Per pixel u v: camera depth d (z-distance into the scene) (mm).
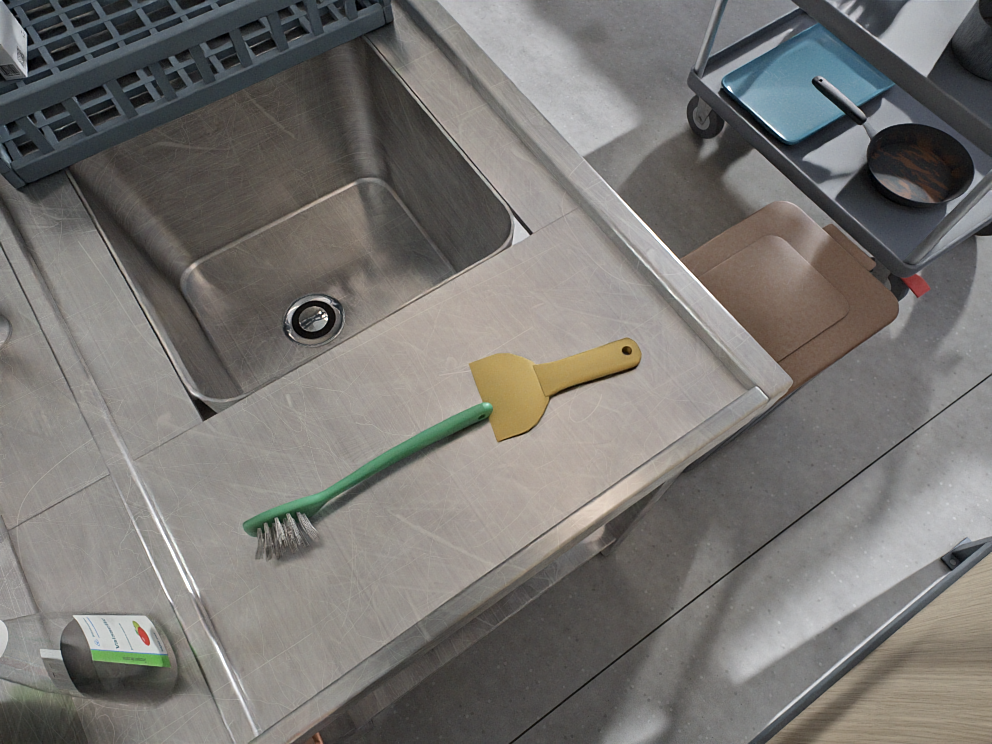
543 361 711
